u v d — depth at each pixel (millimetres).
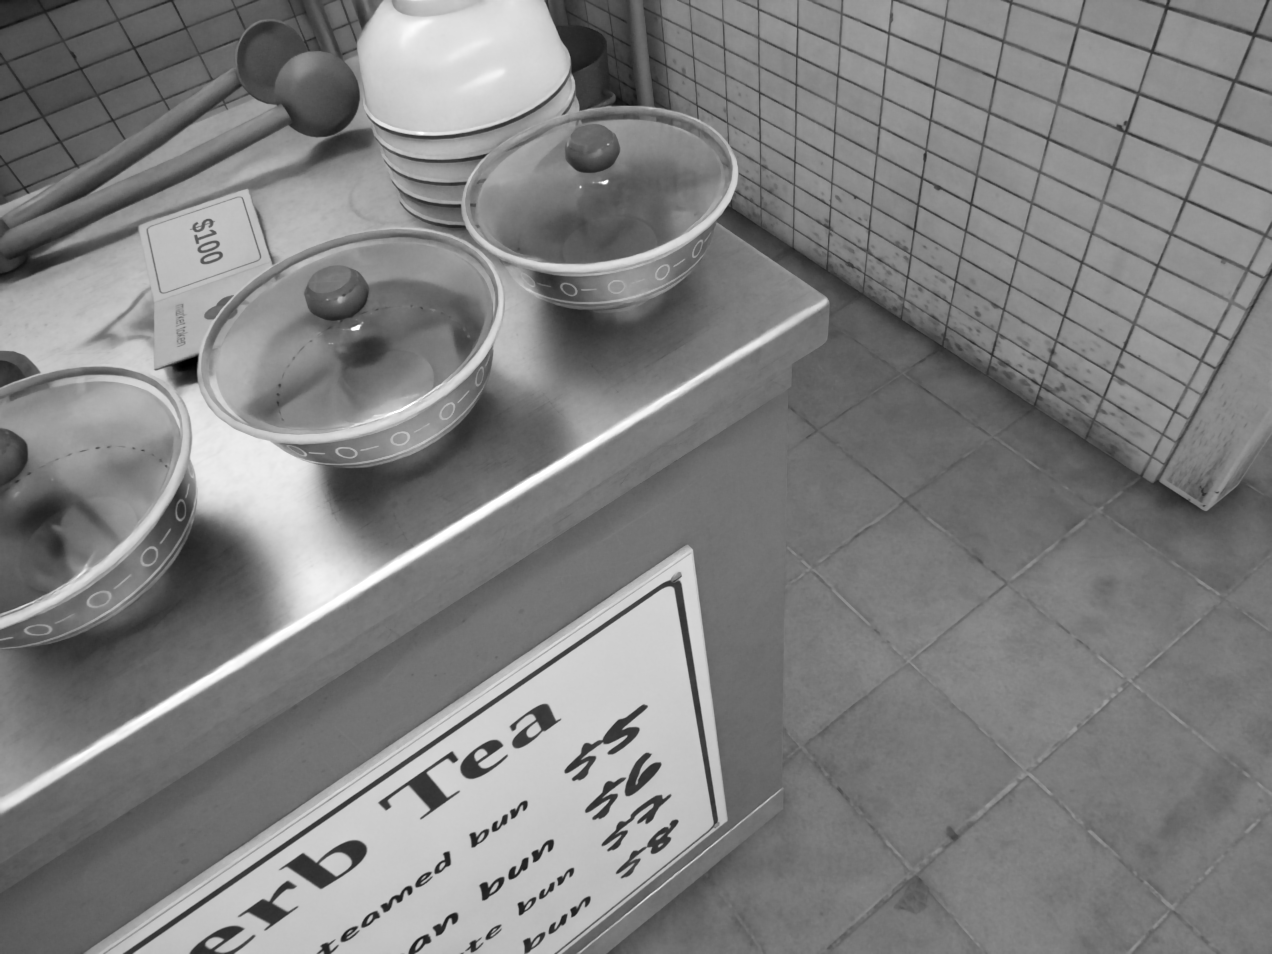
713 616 618
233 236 510
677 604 562
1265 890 1018
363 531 371
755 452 518
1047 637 1240
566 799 644
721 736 774
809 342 435
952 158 1359
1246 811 1071
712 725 727
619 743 639
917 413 1520
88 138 1686
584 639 519
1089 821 1086
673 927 1069
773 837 1119
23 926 394
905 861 1083
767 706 797
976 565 1324
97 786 334
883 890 1066
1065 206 1238
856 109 1473
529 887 705
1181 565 1283
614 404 398
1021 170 1267
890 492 1425
